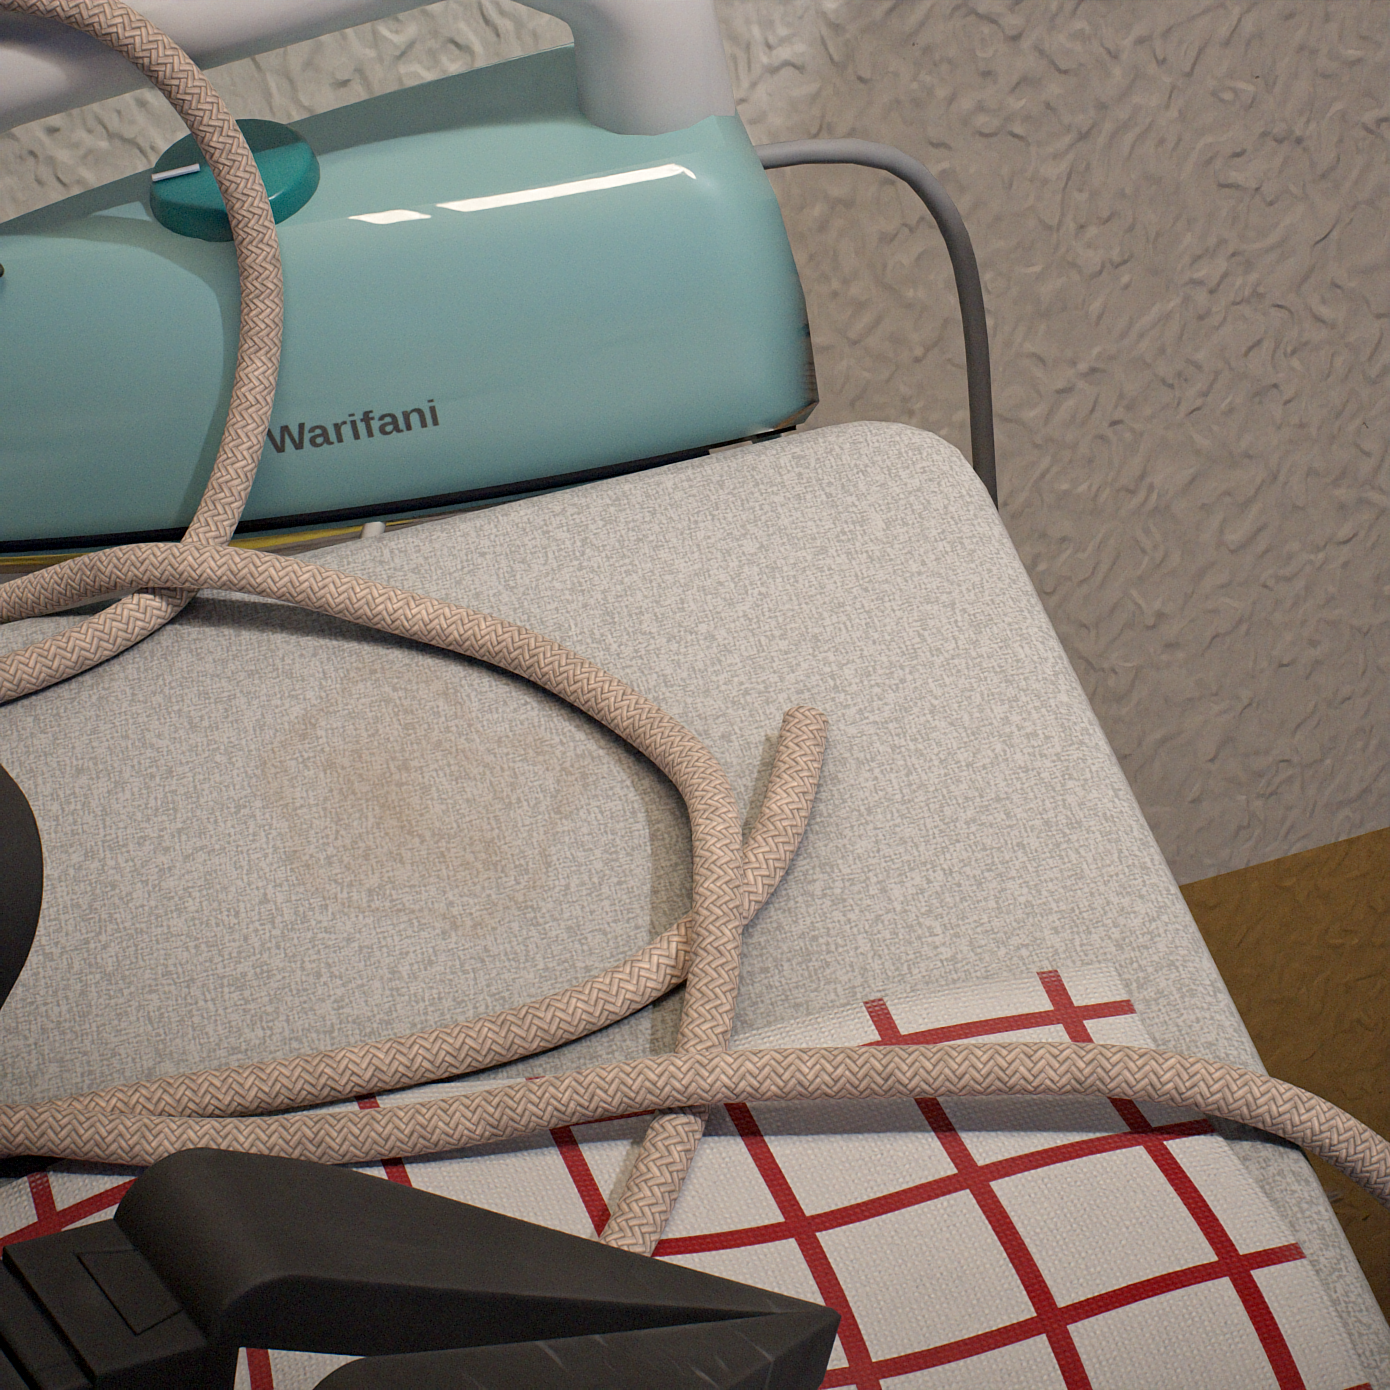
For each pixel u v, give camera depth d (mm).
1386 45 971
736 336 784
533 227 771
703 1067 607
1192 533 1070
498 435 785
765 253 779
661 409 789
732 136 789
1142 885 665
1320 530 1085
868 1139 617
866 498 765
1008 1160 611
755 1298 337
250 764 713
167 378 770
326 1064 629
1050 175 967
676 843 685
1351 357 1042
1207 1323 578
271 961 667
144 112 871
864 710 711
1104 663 1095
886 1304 588
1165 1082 602
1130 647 1094
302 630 745
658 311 777
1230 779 1147
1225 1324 577
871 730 706
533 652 718
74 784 712
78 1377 286
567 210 773
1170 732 1124
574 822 692
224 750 717
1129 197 979
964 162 955
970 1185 607
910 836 681
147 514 787
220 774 711
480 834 691
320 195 779
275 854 691
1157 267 999
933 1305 587
